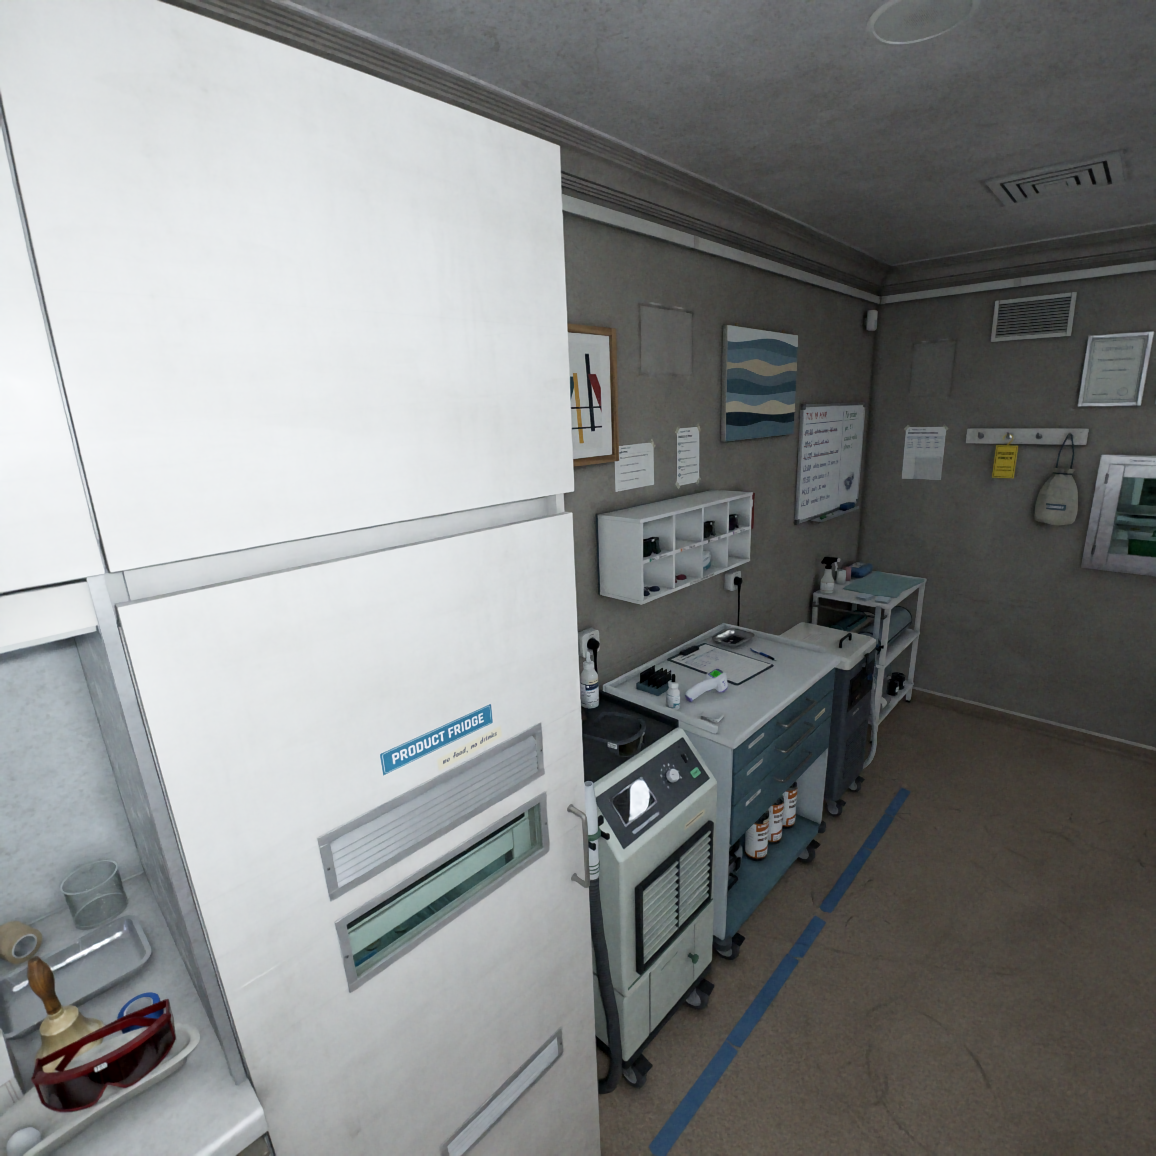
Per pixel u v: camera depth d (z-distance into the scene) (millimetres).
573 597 1028
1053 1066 1602
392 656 791
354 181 649
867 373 3415
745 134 1596
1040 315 2868
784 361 2628
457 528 886
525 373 865
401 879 859
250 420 615
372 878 823
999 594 3265
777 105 1440
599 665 2065
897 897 2220
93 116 485
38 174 467
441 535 868
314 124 610
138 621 578
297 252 620
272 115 581
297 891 744
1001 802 2713
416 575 798
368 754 788
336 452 686
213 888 669
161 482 567
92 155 489
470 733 909
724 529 2188
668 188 1860
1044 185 1978
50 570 516
